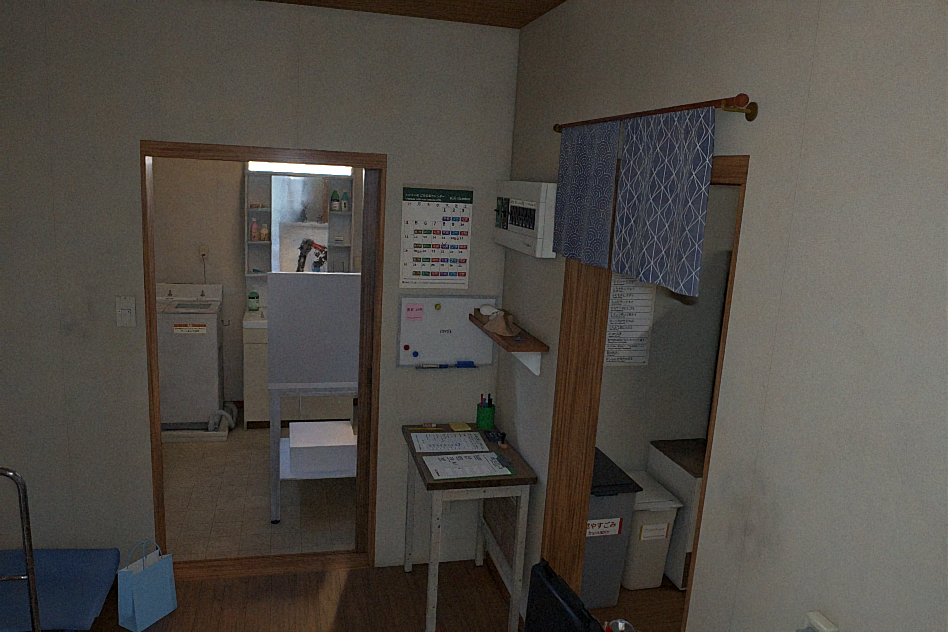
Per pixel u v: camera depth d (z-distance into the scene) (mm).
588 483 2632
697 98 1640
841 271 1205
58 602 2593
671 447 3404
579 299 2455
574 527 2648
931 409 1028
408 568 3243
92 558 2812
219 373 4838
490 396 3243
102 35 2553
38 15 2487
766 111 1398
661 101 1801
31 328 2701
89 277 2716
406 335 3077
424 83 2878
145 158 2678
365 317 3162
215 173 4955
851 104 1181
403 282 3028
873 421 1135
